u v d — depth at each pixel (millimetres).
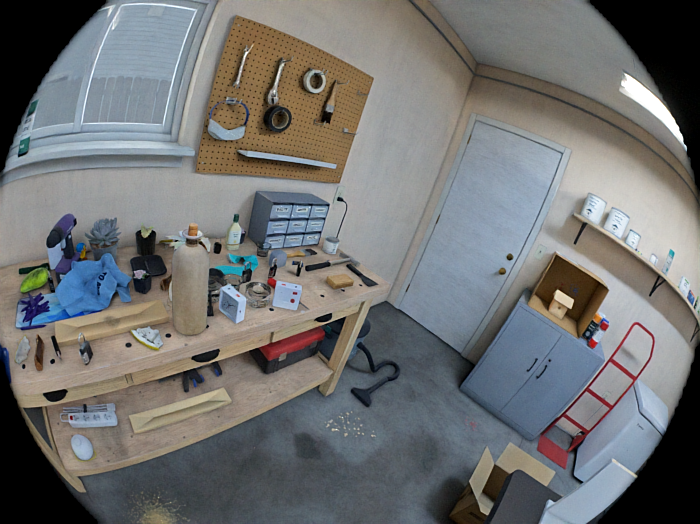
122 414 879
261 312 908
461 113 2233
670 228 1129
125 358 546
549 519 484
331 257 1466
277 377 1439
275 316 914
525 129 1887
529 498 594
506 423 1832
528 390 1706
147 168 869
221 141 1018
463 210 2390
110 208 824
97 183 740
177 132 949
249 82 953
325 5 947
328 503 1074
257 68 938
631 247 1326
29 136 394
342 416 1605
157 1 550
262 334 881
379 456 1404
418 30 1382
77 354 473
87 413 746
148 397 1021
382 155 1814
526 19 990
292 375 1487
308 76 1079
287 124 1138
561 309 1675
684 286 955
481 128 2142
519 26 1111
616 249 1529
